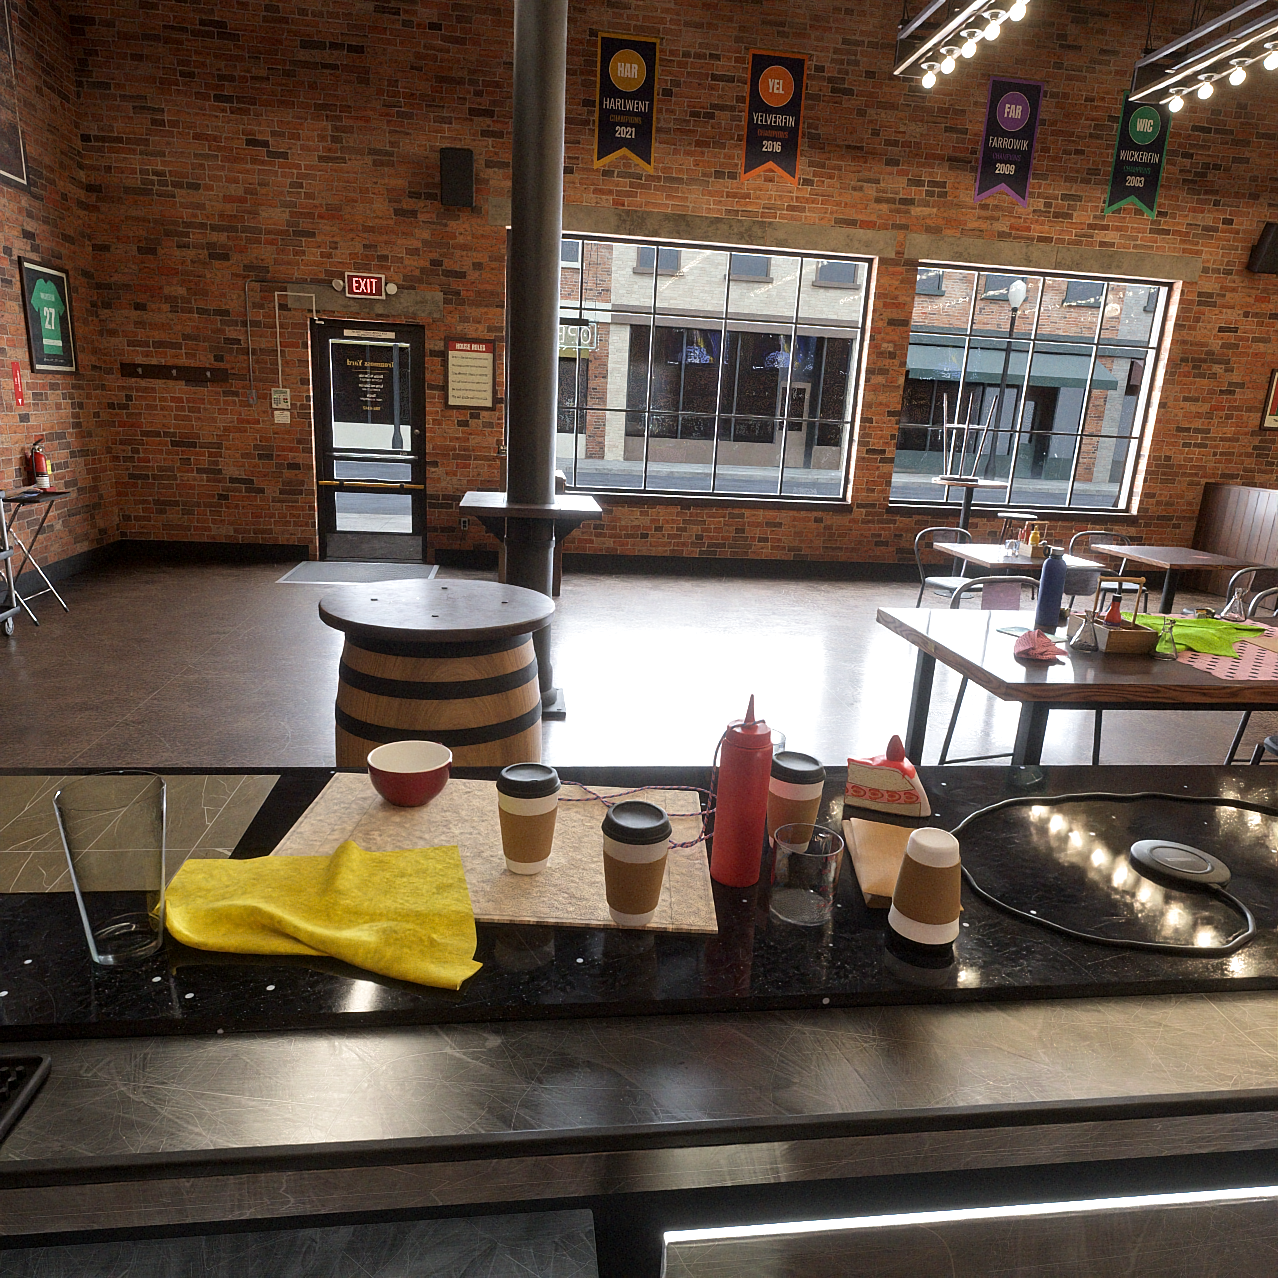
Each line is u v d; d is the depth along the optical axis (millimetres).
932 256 8222
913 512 8847
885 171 7981
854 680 5412
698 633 6341
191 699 4478
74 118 7025
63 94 6851
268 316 7650
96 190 7242
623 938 830
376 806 1058
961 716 4855
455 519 8305
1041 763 4238
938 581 6324
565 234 7899
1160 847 1050
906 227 8132
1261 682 2426
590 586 7764
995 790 1212
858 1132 632
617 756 4046
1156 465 9062
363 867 914
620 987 760
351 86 7279
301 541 8179
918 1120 637
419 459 8246
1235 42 5582
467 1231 783
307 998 725
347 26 7165
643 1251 985
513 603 2793
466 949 796
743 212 7919
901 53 6278
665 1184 622
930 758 4225
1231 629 3009
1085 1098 664
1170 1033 761
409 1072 671
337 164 7414
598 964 790
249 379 7762
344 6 7127
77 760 3697
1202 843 1088
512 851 911
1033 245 8313
